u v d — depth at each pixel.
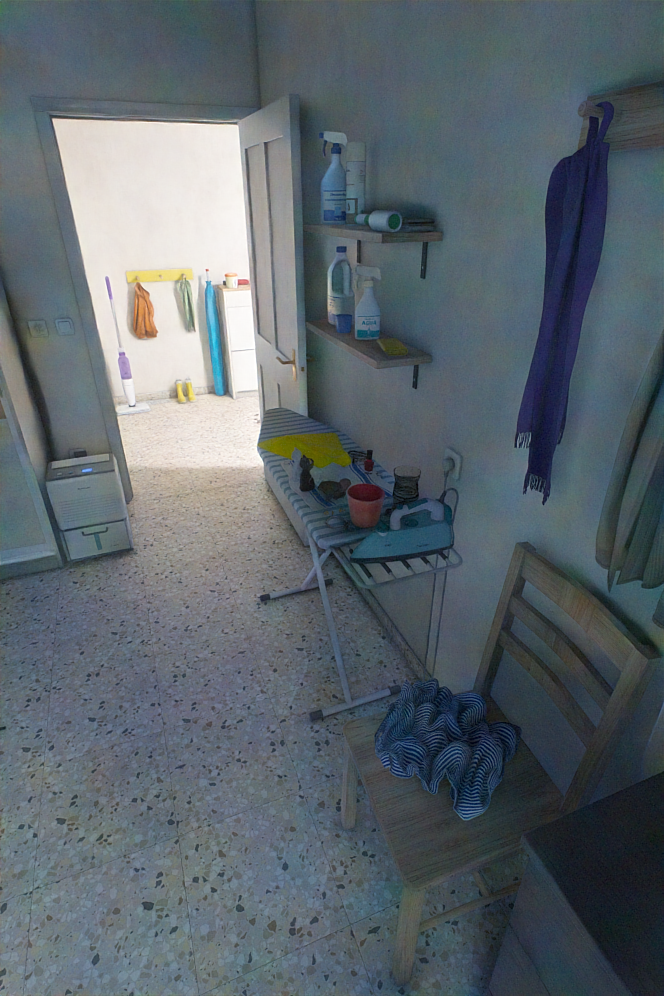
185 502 3.450
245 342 4.988
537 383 1.143
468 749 1.246
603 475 1.127
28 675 2.209
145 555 2.941
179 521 3.248
